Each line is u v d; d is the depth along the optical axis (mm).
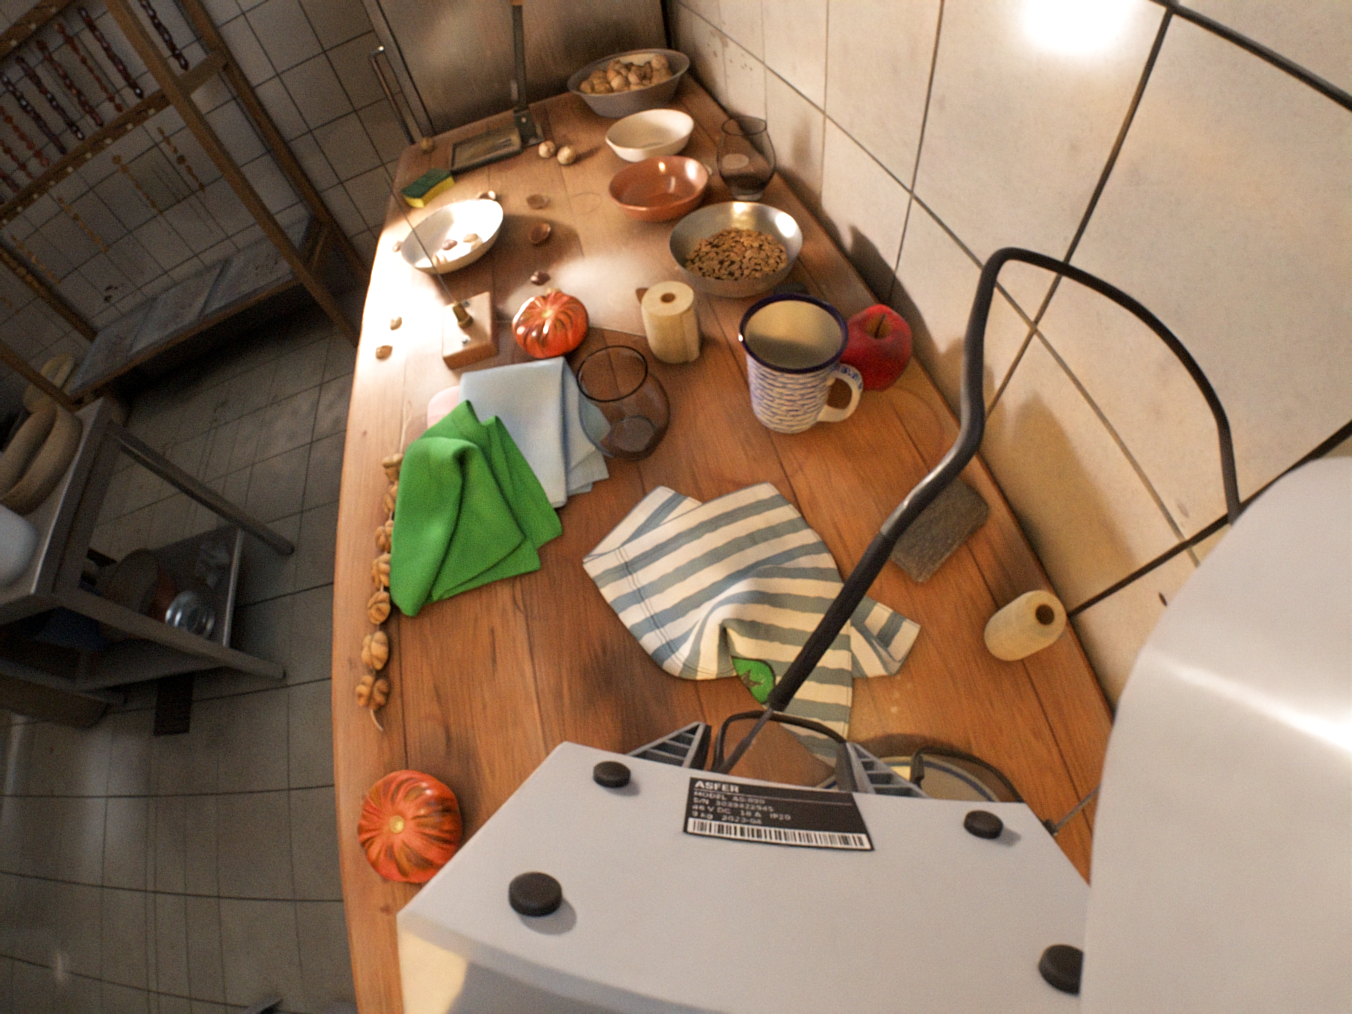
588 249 749
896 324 486
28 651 1139
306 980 912
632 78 936
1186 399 245
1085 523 365
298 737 1268
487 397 577
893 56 415
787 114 695
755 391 493
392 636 491
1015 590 413
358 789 415
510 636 474
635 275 700
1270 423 191
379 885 367
